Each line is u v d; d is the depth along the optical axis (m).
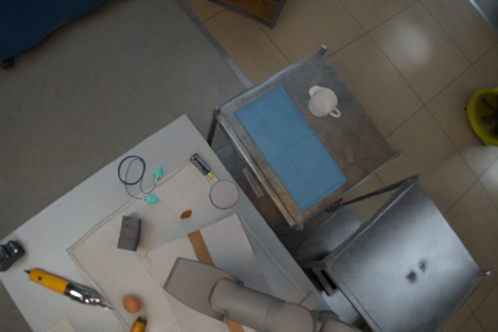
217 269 0.660
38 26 1.776
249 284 0.879
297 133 1.254
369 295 1.175
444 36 2.532
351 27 2.410
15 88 1.997
